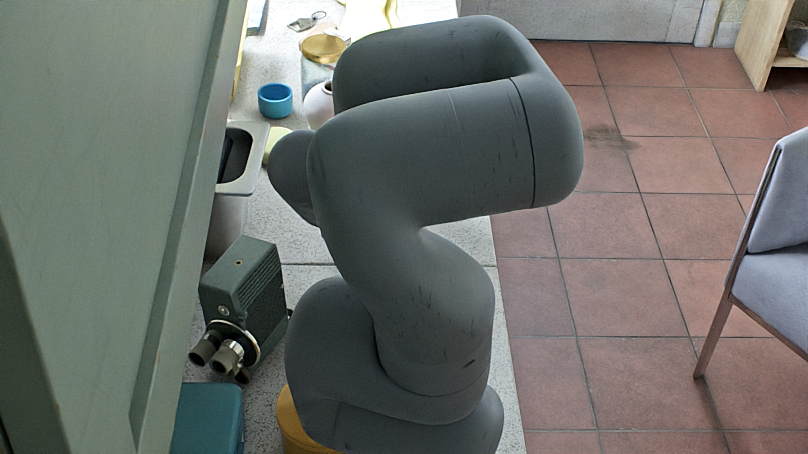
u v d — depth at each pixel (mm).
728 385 2432
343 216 578
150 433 433
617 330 2554
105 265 381
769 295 2131
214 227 1317
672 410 2363
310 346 721
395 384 704
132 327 430
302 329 725
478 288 638
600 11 3586
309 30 1852
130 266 424
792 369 2483
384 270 585
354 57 688
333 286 741
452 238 1426
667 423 2332
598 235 2837
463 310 623
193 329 1266
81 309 317
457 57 681
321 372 724
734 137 3248
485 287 647
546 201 616
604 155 3134
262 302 1179
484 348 678
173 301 487
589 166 3086
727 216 2933
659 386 2418
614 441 2284
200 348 1136
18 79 254
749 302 2193
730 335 2562
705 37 3658
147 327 462
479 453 795
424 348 637
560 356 2476
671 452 2269
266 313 1197
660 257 2778
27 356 276
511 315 2576
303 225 1430
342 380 721
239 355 1129
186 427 1057
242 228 1369
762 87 3452
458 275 625
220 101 657
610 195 2980
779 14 3290
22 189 258
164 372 465
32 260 267
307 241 1405
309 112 1518
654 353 2500
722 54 3653
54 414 294
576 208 2925
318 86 1534
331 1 1942
